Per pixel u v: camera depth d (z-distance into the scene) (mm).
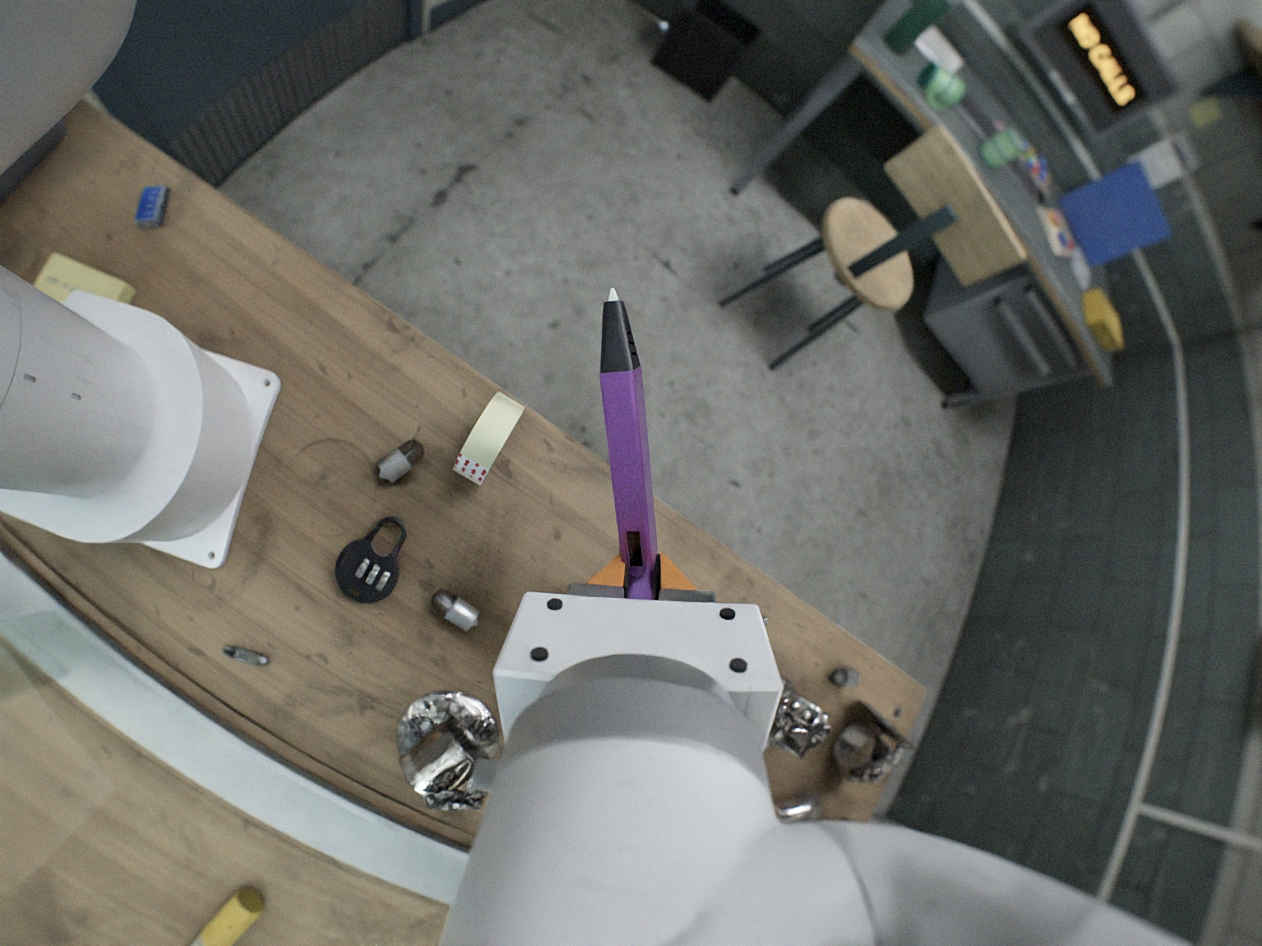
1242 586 905
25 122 56
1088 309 1174
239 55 720
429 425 300
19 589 177
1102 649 1253
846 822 93
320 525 269
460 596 298
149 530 181
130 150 221
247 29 685
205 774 214
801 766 383
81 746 189
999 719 1465
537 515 321
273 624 252
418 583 289
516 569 313
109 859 183
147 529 178
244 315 257
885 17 960
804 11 1289
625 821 80
